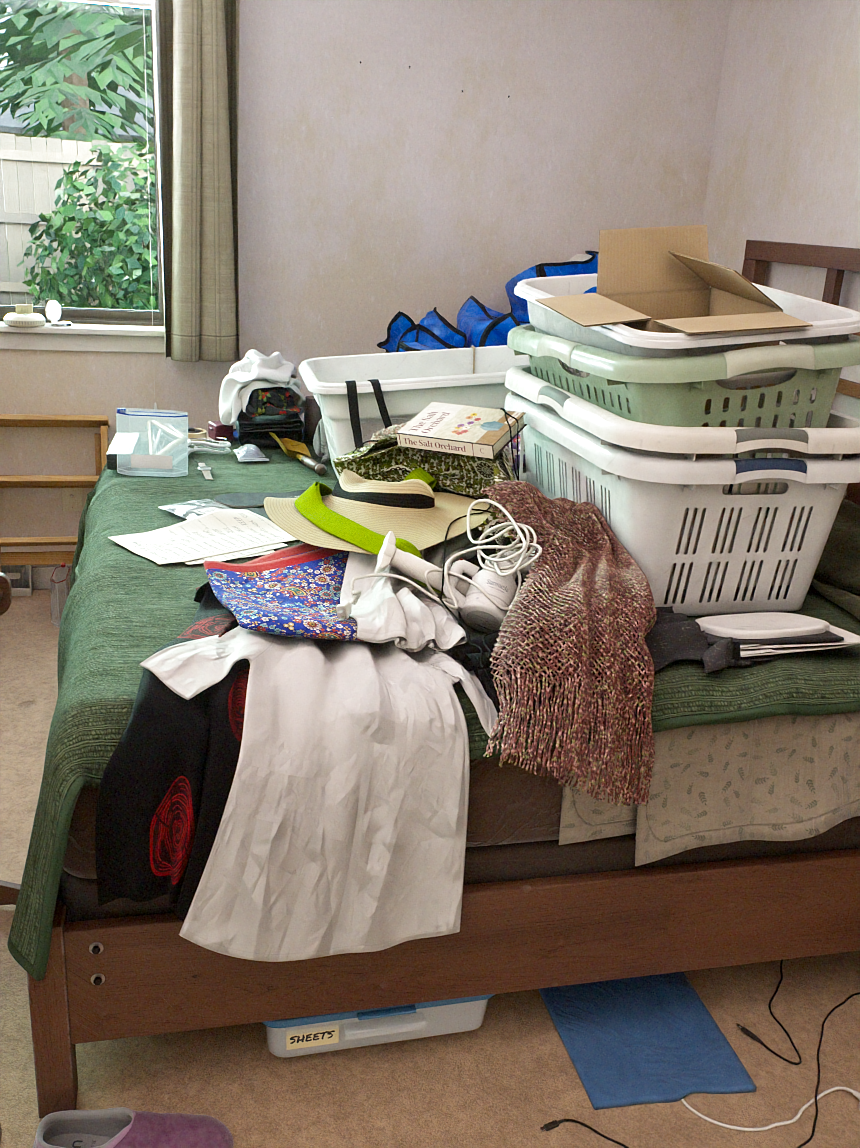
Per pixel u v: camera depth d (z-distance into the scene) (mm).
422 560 1899
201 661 1561
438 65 3583
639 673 1728
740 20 3672
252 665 1574
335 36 3482
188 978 1654
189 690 1504
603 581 1747
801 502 1966
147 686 1526
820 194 3243
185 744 1485
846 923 1939
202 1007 1678
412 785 1612
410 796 1616
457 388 2622
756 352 1838
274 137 3541
